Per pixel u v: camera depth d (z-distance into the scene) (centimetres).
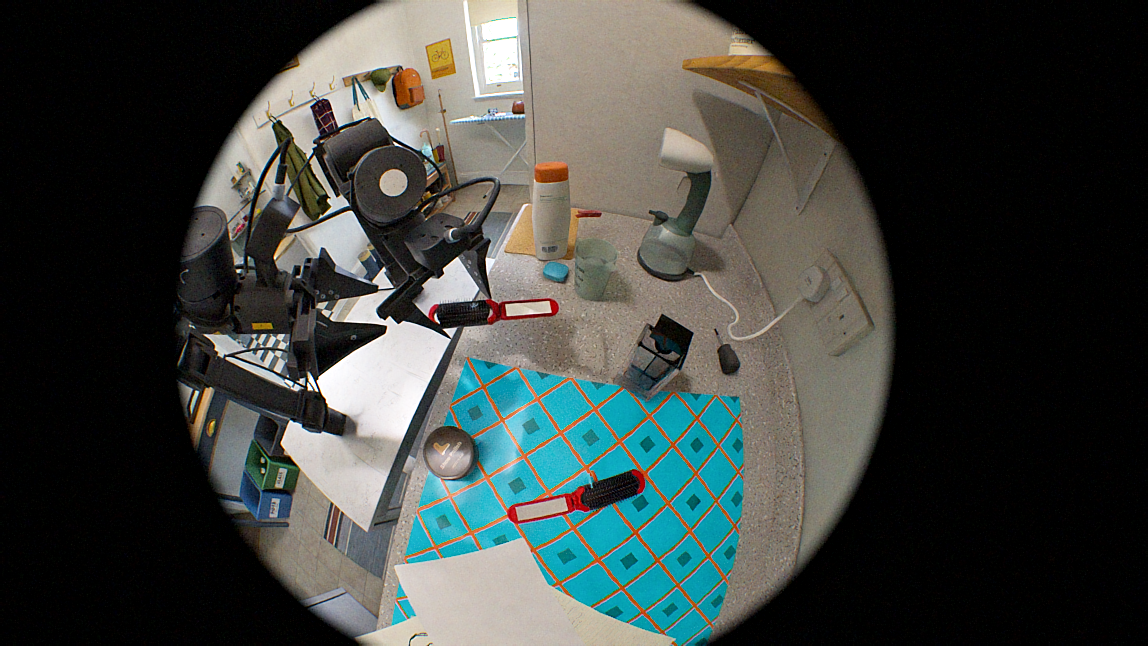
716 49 17.0
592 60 28.4
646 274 47.0
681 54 21.4
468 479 28.2
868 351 11.3
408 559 20.9
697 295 43.7
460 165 245.8
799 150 20.0
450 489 27.2
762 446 26.2
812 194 20.3
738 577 14.9
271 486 67.8
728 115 28.1
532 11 20.2
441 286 63.4
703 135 34.6
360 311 60.5
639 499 25.5
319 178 108.8
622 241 53.1
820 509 11.4
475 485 27.7
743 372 33.8
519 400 34.3
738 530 19.6
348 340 18.3
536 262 49.7
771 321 33.5
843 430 13.1
